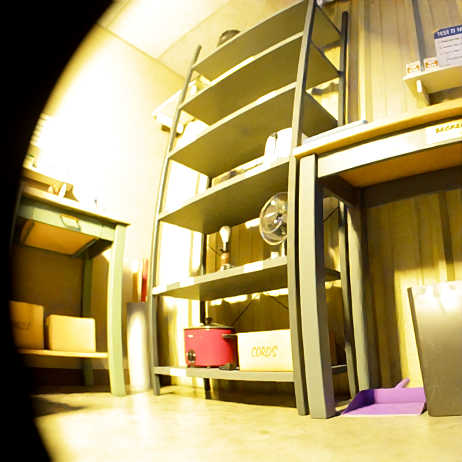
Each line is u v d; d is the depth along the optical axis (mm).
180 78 2238
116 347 1226
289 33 1627
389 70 1679
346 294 1461
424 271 1471
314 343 1041
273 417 1024
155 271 1462
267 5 1819
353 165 1107
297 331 1104
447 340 954
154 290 1413
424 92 1474
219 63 1708
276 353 1162
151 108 1984
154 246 1467
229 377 1181
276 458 604
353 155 1113
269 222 1333
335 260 1610
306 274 1082
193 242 1940
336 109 1744
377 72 1701
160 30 1671
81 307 1404
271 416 1040
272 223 1327
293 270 1136
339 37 1740
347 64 1774
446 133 1020
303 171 1145
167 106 1945
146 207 2001
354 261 1415
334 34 1708
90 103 1427
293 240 1153
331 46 1852
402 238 1520
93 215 1158
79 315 1411
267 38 1622
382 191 1442
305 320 1062
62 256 1320
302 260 1094
